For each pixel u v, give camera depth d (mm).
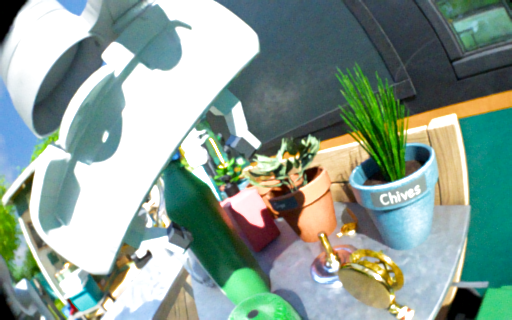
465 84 162
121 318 412
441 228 184
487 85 123
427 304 110
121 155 83
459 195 187
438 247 163
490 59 94
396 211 181
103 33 64
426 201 168
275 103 614
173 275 666
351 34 292
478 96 148
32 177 1229
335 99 420
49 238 55
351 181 232
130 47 69
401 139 189
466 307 243
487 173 174
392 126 186
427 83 226
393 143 190
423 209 171
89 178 74
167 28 77
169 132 94
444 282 116
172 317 1307
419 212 172
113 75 69
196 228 227
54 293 3117
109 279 2612
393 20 209
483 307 96
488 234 181
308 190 308
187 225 225
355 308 167
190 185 235
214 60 95
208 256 232
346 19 278
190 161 746
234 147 126
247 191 432
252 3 428
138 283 696
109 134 77
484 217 191
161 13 70
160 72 83
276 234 440
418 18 169
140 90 80
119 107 78
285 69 495
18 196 988
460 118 198
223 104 113
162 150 94
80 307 770
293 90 517
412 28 190
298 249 352
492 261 163
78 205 72
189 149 748
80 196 72
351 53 319
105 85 68
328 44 348
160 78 84
